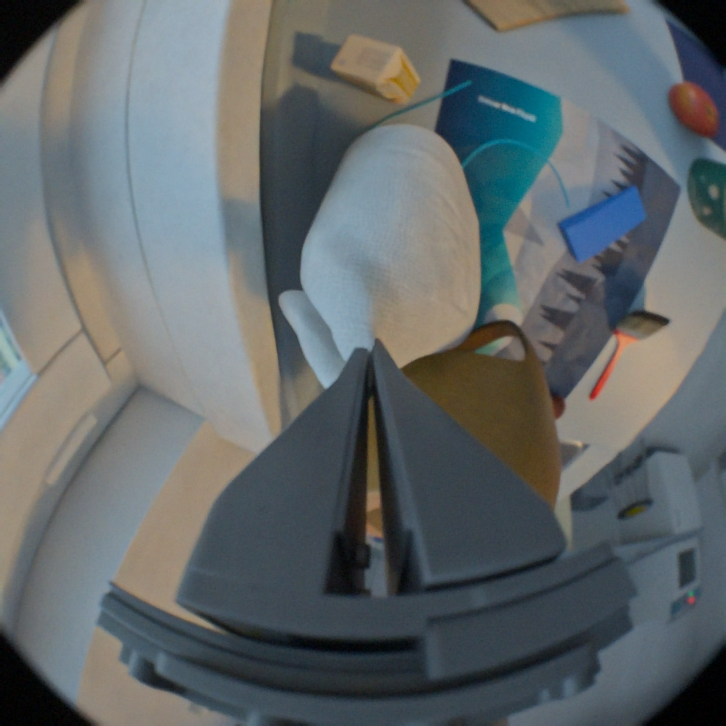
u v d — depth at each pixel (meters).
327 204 0.131
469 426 0.161
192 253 0.115
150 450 0.193
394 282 0.103
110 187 0.095
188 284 0.128
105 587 0.088
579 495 1.348
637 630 0.596
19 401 0.082
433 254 0.119
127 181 0.092
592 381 0.330
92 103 0.052
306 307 0.142
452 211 0.136
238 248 0.117
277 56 0.124
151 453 0.191
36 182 0.054
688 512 0.844
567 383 0.346
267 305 0.159
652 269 0.204
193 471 0.214
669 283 0.200
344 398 0.061
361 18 0.127
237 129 0.082
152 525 0.155
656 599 0.583
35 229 0.071
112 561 0.109
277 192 0.215
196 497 0.220
